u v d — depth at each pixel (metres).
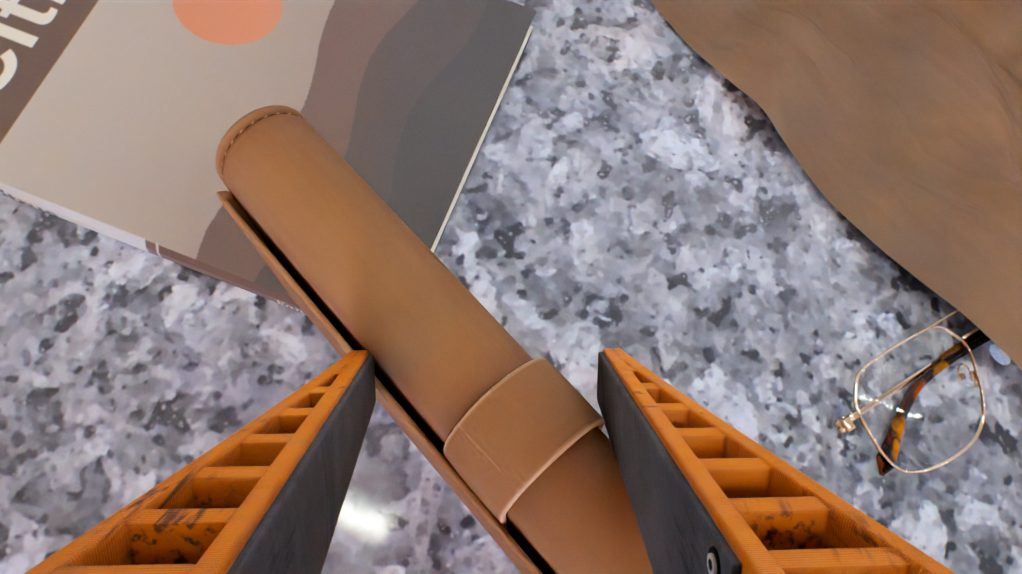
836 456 0.304
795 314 0.321
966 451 0.310
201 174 0.297
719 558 0.076
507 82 0.338
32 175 0.291
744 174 0.339
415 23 0.328
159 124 0.302
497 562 0.279
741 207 0.334
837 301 0.324
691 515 0.086
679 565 0.091
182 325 0.294
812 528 0.082
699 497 0.086
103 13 0.315
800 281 0.326
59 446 0.276
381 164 0.306
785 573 0.069
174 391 0.286
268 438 0.103
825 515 0.082
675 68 0.352
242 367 0.291
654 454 0.105
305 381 0.292
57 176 0.291
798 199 0.338
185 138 0.301
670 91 0.348
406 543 0.278
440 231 0.313
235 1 0.323
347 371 0.138
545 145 0.333
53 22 0.311
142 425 0.281
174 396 0.285
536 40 0.349
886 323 0.324
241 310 0.298
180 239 0.289
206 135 0.303
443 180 0.307
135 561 0.079
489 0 0.336
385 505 0.281
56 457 0.275
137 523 0.078
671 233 0.326
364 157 0.307
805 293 0.324
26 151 0.293
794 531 0.082
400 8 0.330
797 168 0.342
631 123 0.341
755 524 0.082
